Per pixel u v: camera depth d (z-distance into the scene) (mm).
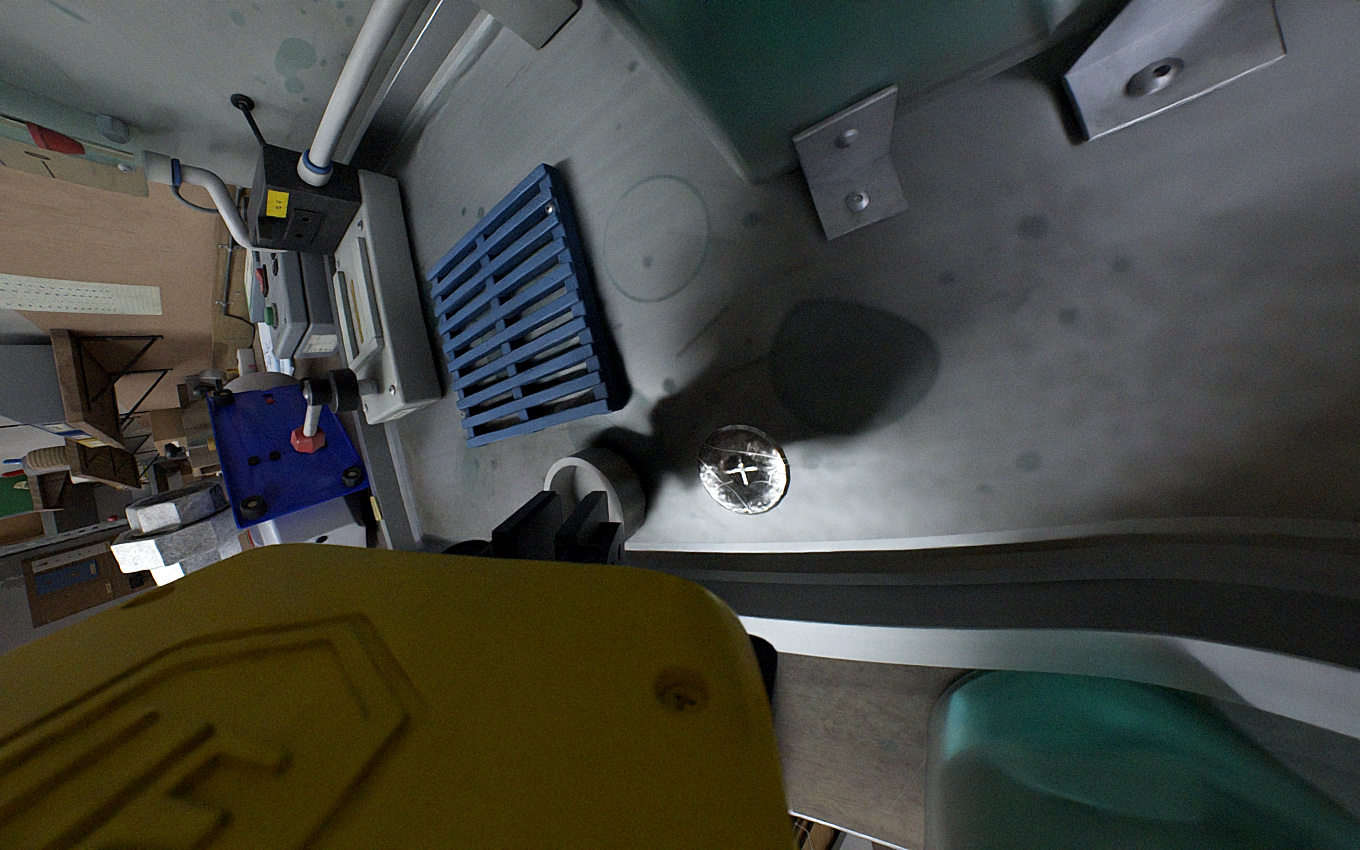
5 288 436
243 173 232
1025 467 87
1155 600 65
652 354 150
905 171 94
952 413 96
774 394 124
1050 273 79
